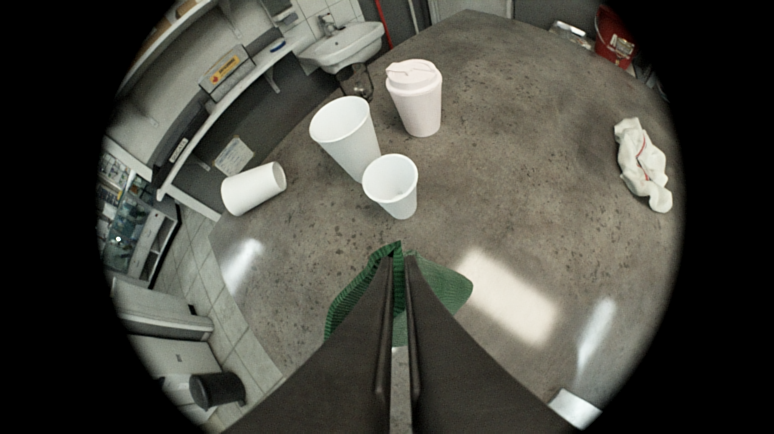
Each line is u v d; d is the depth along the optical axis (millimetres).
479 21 619
